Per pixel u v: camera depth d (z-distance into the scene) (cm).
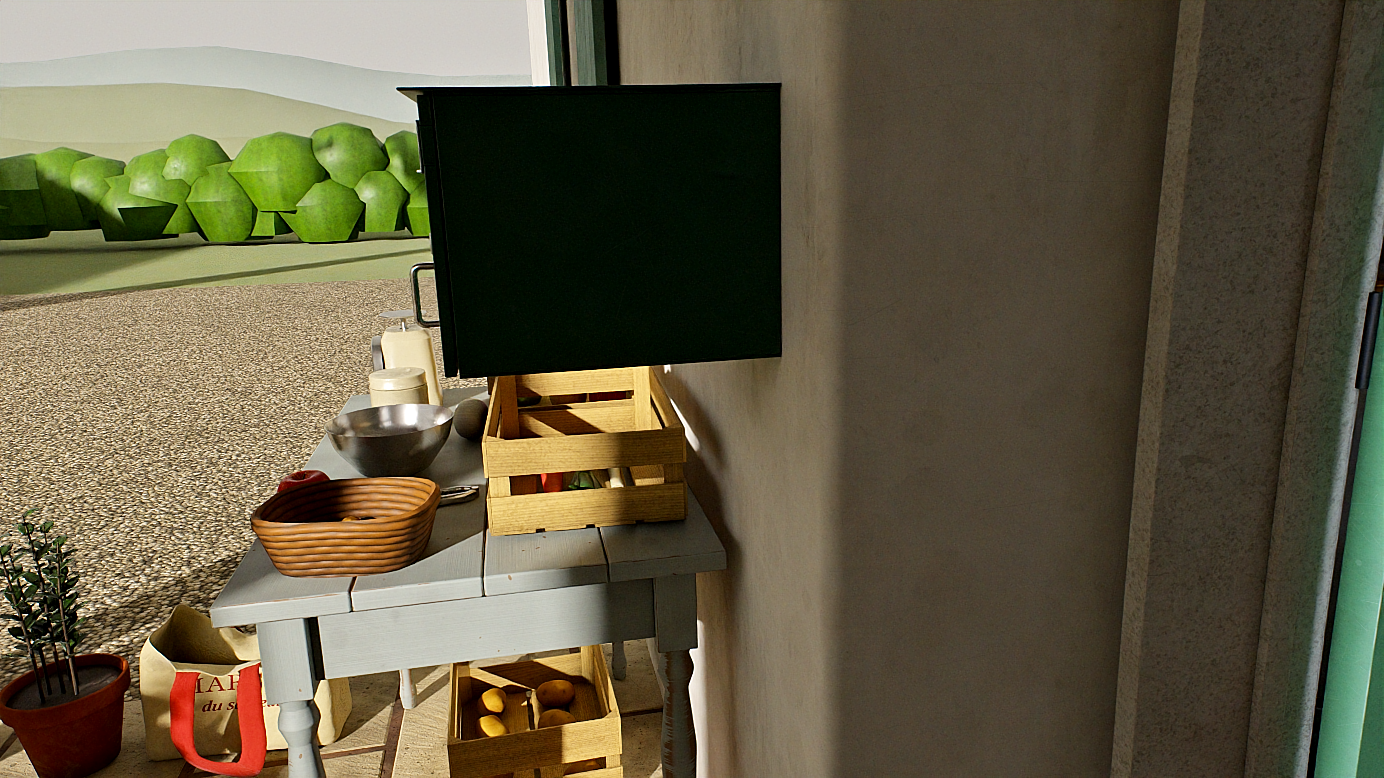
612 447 127.4
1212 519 91.0
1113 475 94.5
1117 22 83.5
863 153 81.8
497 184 89.9
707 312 96.9
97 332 751.6
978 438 90.6
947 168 83.6
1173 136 83.1
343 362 615.0
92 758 202.8
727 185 94.2
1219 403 88.1
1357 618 93.7
